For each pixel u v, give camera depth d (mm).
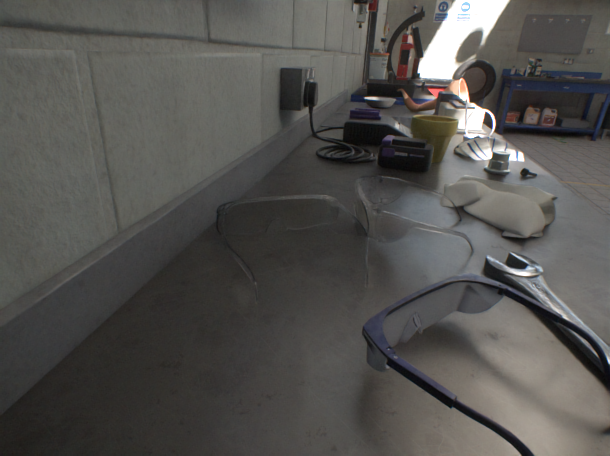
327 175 773
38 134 269
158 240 406
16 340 254
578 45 6202
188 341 320
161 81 404
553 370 304
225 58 549
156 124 405
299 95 833
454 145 1085
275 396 272
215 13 501
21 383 262
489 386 287
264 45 701
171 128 434
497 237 530
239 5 571
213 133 541
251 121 687
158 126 409
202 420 252
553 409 270
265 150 734
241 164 618
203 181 519
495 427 206
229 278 411
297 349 316
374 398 273
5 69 241
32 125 264
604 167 4606
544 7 6136
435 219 581
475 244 507
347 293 392
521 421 260
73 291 297
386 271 435
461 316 364
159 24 388
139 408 259
